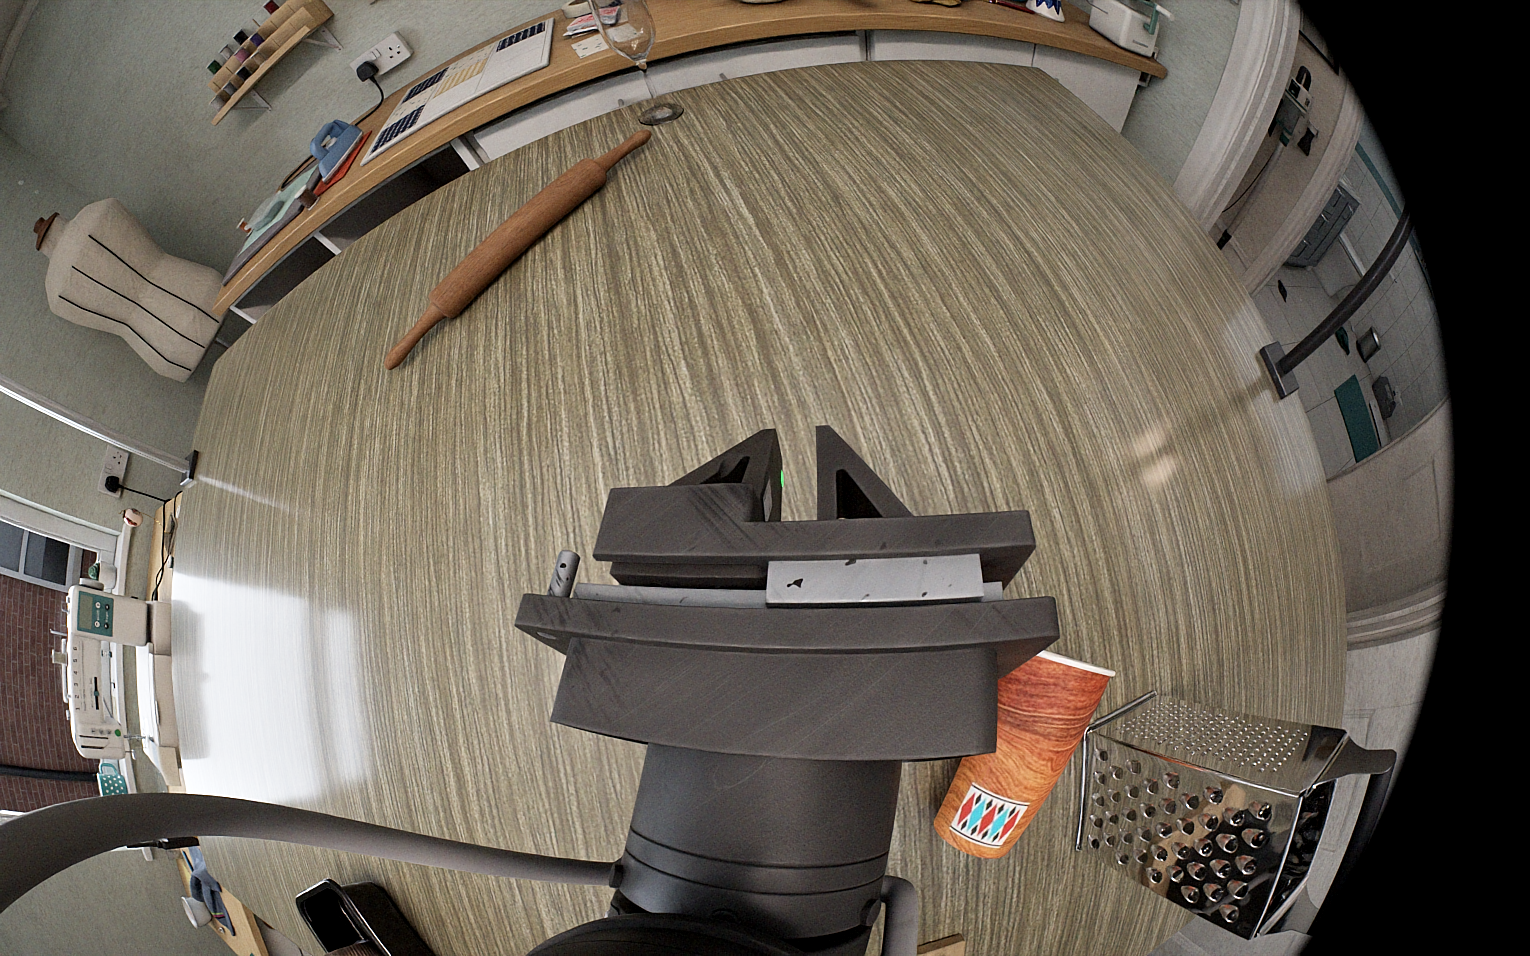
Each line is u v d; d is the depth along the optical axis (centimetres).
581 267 39.6
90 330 65.4
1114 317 22.7
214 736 40.1
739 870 5.5
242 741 37.7
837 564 7.7
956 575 6.6
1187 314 19.2
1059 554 21.1
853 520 7.8
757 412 30.5
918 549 7.0
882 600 7.0
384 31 61.1
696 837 6.2
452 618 33.0
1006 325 26.2
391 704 32.5
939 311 28.3
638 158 43.1
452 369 40.7
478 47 69.1
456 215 50.3
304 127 78.3
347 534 39.3
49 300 39.9
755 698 7.0
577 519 32.2
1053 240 26.2
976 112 32.5
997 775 14.8
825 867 5.3
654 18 47.7
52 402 30.0
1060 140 28.0
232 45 44.2
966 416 25.8
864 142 35.2
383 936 21.3
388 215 87.9
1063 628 19.7
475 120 52.3
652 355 34.3
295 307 60.2
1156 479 18.9
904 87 36.6
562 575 10.0
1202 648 13.6
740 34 42.1
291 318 59.4
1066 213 26.2
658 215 39.0
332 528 40.3
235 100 52.4
